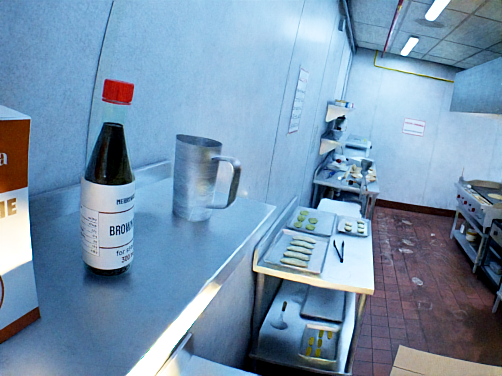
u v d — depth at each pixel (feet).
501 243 10.259
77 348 0.506
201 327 2.855
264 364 5.340
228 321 3.773
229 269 1.281
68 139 1.139
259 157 4.512
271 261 4.933
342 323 6.500
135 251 1.071
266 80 4.226
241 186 3.890
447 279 11.042
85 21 1.141
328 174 11.984
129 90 0.923
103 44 1.289
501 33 10.982
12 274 0.456
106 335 0.600
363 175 11.423
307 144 8.809
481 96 11.654
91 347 0.534
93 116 1.295
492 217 11.839
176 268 1.072
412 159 19.434
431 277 11.058
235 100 3.280
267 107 4.504
